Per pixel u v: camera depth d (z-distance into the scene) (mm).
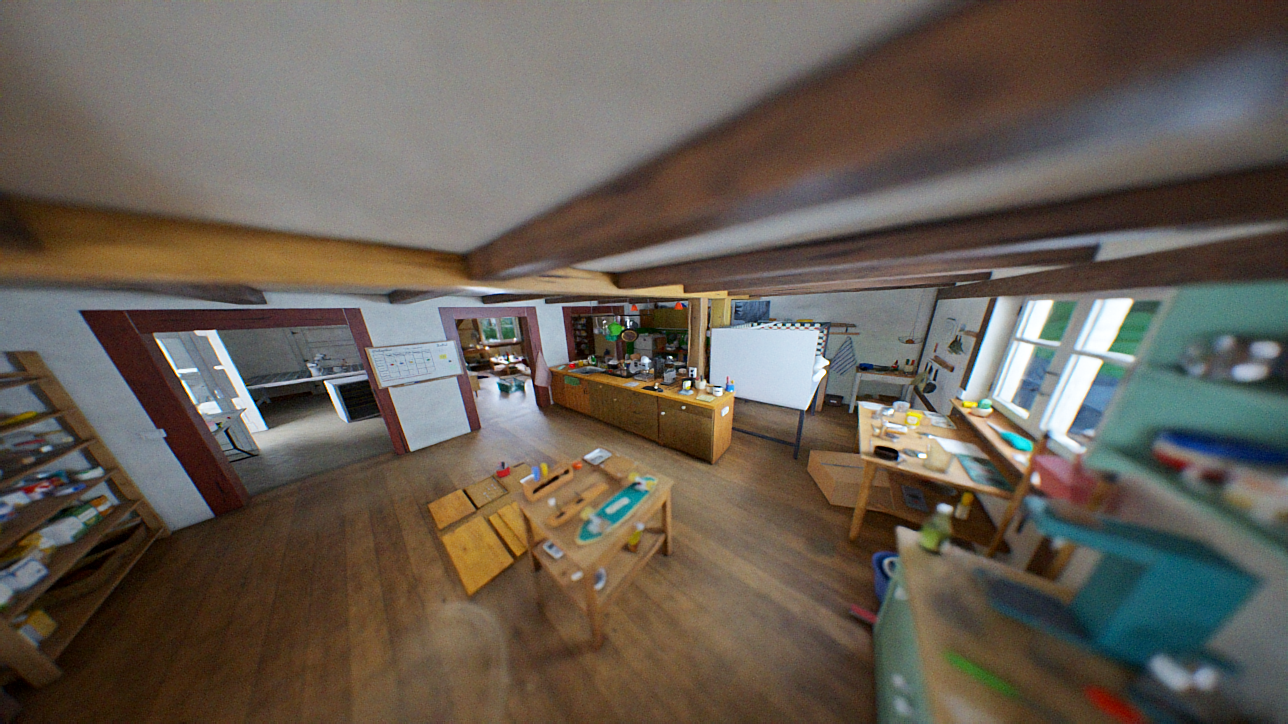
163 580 1575
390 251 878
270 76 265
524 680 1095
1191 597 552
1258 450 522
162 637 1287
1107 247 1055
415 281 940
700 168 376
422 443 3073
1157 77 177
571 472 1522
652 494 1382
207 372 2850
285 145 370
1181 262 800
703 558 1605
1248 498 453
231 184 469
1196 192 561
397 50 244
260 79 268
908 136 247
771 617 1289
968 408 1860
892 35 239
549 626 1281
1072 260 1134
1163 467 578
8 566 1201
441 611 1362
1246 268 663
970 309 2169
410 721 994
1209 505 471
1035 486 1086
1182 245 807
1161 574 568
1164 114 214
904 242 853
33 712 1049
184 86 273
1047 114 209
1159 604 579
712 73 278
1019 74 204
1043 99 200
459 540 1769
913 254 847
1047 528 655
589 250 620
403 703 1041
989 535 1323
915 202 657
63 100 285
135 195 497
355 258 820
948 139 237
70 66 249
